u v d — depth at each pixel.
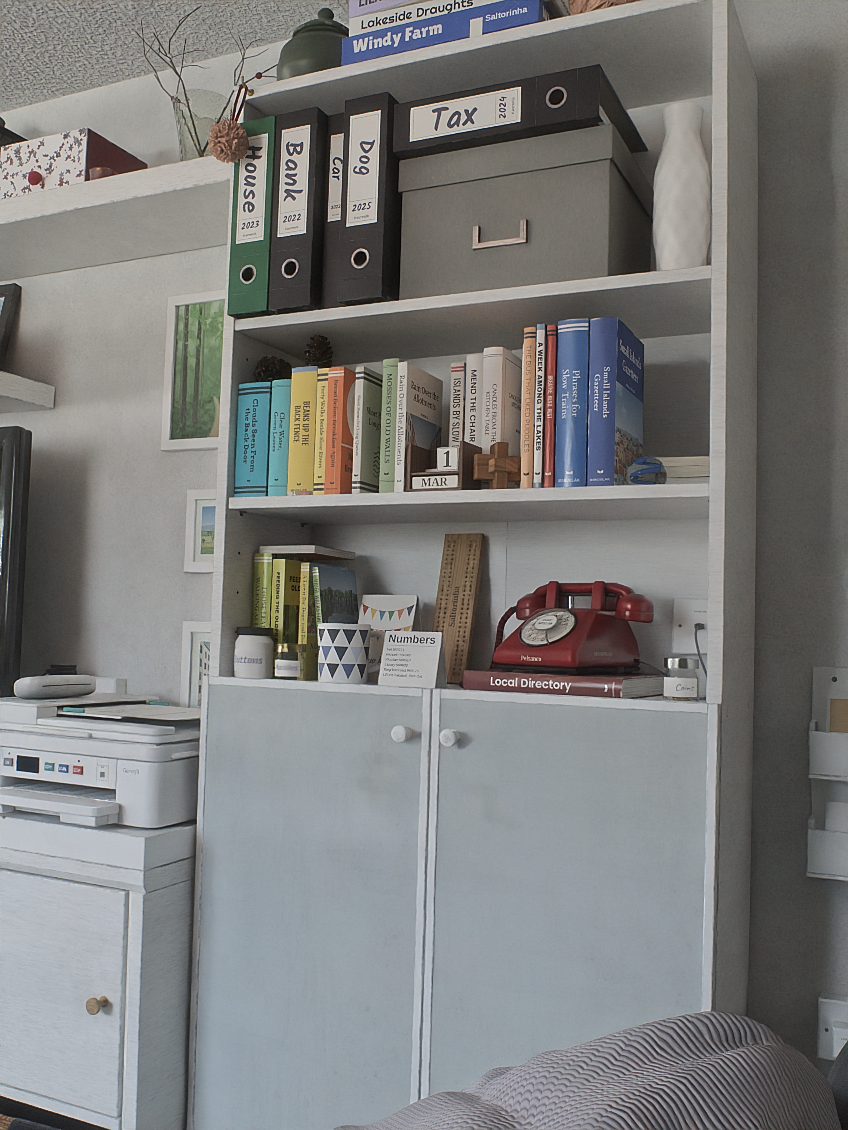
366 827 1.540
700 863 1.337
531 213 1.523
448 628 1.750
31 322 2.300
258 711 1.630
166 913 1.605
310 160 1.650
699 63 1.585
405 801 1.516
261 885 1.608
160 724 1.792
